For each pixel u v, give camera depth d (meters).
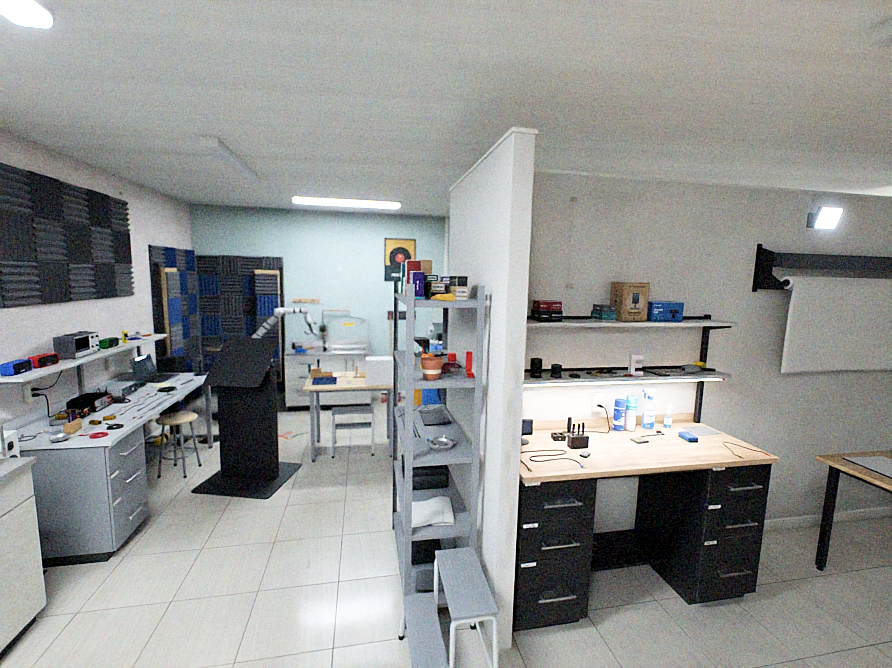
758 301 2.805
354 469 3.909
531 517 2.024
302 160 3.184
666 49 1.541
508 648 2.061
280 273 5.631
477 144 2.702
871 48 1.505
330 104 2.113
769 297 2.818
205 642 2.057
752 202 2.696
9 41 1.588
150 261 4.366
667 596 2.424
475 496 2.140
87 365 3.388
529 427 2.367
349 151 2.921
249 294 5.653
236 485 3.540
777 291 2.824
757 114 2.119
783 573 2.638
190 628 2.135
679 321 2.458
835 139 2.459
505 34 1.469
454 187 2.858
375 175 3.616
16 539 1.971
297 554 2.713
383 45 1.557
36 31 1.516
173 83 1.915
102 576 2.481
